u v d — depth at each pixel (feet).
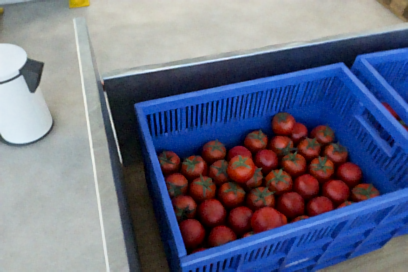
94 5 8.798
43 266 4.508
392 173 2.378
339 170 2.611
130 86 2.487
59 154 5.700
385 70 2.927
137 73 2.422
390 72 2.981
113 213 1.238
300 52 2.745
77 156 5.686
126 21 8.365
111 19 8.401
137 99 2.598
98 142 1.449
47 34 7.906
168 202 1.831
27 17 8.337
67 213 5.012
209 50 7.707
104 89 2.552
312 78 2.646
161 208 2.046
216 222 2.304
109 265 1.117
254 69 2.731
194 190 2.433
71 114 6.299
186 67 2.511
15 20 8.236
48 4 8.757
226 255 1.700
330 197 2.463
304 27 8.441
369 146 2.589
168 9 8.788
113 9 8.703
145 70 2.434
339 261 2.596
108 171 1.355
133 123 2.773
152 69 2.445
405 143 2.208
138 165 3.185
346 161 2.699
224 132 2.801
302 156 2.653
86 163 5.600
